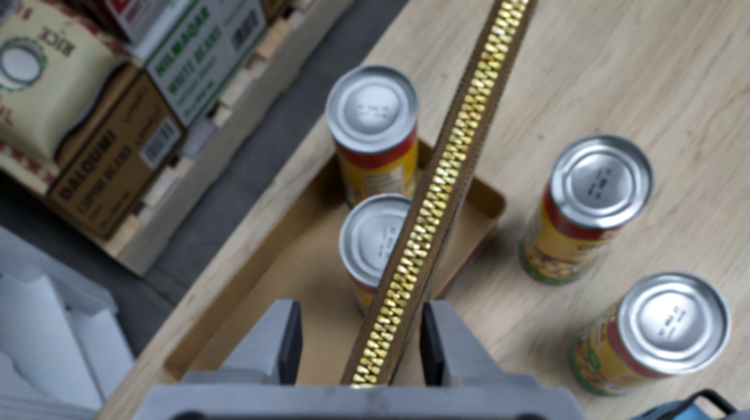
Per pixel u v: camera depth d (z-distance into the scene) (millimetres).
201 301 489
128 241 1354
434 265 128
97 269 1509
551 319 449
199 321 441
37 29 1037
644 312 337
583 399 438
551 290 452
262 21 1331
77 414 997
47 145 1062
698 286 335
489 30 127
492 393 76
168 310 1468
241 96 1371
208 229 1483
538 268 433
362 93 375
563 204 351
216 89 1344
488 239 446
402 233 127
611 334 350
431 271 128
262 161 1489
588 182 351
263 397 75
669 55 465
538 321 450
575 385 440
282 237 464
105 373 1406
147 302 1478
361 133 371
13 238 1114
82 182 1178
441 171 126
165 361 438
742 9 462
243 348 110
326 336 467
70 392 1143
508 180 468
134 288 1488
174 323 489
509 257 460
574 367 432
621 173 349
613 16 475
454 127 126
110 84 1119
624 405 434
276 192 493
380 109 372
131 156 1247
